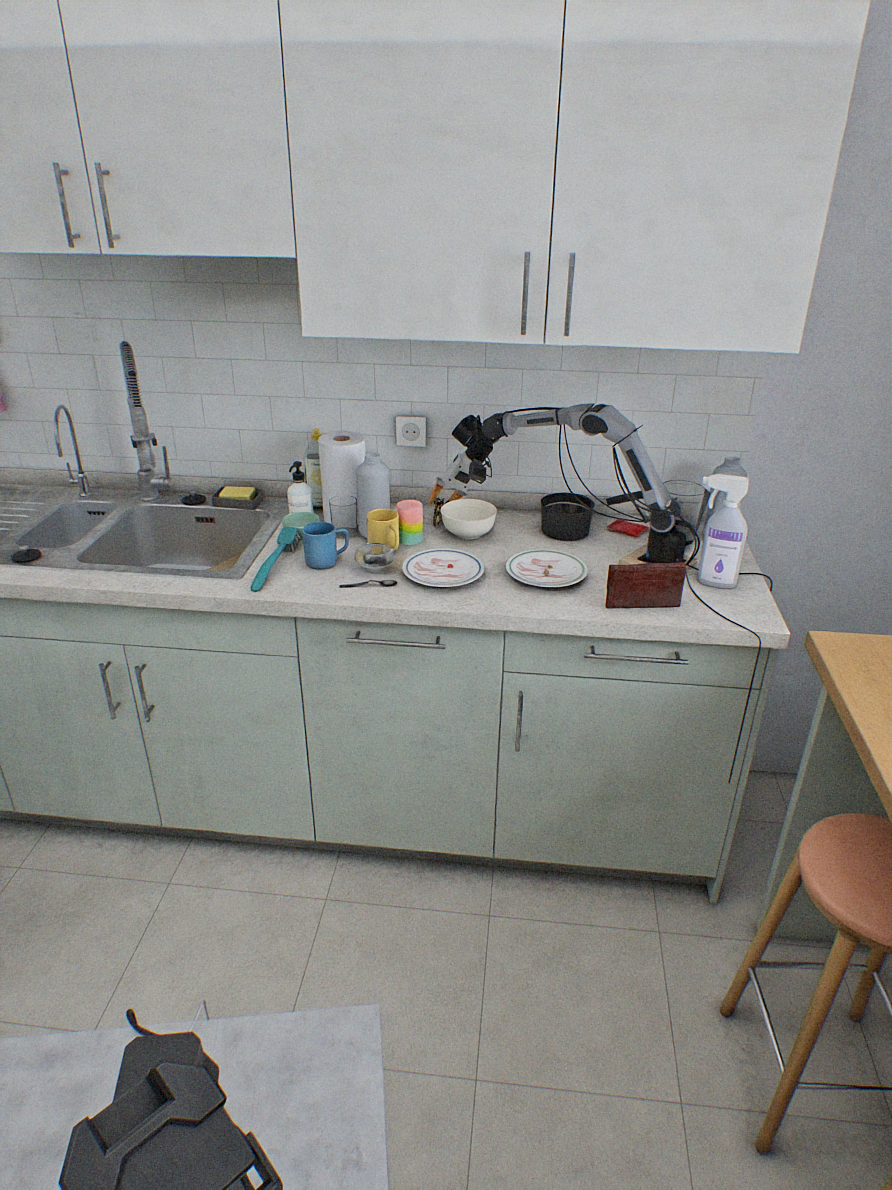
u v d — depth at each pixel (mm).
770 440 2226
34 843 2450
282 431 2365
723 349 1803
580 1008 1999
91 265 2200
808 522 2323
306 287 1842
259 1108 900
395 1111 1784
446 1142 1729
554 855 2253
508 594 1949
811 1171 1681
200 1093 512
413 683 2031
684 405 2200
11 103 1728
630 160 1650
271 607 1925
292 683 2074
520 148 1662
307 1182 836
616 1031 1948
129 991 2029
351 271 1814
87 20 1639
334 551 2048
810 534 2340
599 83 1593
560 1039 1930
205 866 2380
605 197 1687
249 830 2342
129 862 2390
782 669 2560
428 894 2299
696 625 1831
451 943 2159
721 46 1542
